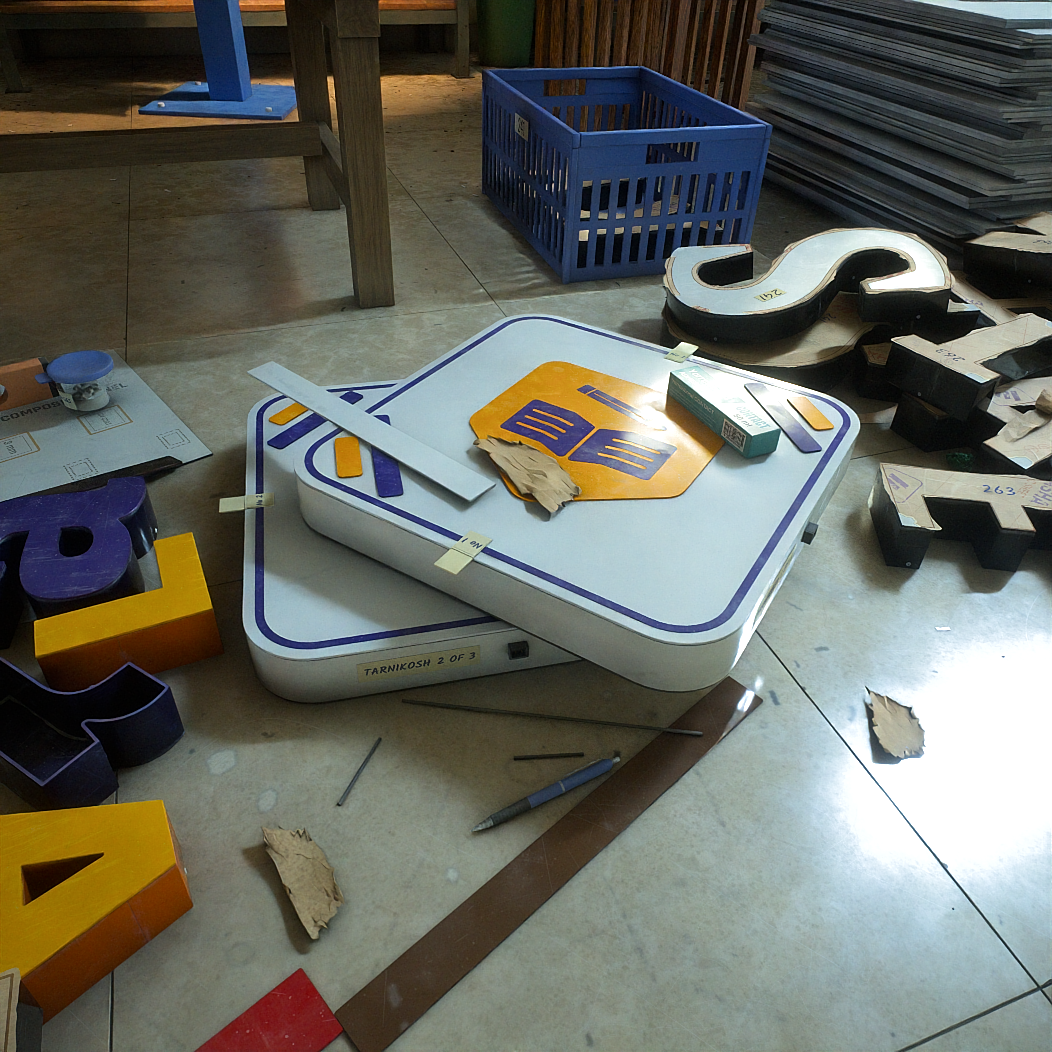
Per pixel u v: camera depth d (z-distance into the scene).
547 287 1.541
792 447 0.901
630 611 0.692
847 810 0.694
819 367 1.215
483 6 3.113
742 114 1.559
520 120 1.636
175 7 2.640
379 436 0.880
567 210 1.473
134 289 1.470
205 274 1.534
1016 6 1.538
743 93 2.454
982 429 1.125
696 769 0.721
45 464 1.038
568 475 0.830
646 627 0.678
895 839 0.674
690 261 1.356
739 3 2.358
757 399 0.977
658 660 0.682
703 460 0.871
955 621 0.877
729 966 0.591
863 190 1.762
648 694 0.785
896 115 1.727
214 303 1.436
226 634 0.827
